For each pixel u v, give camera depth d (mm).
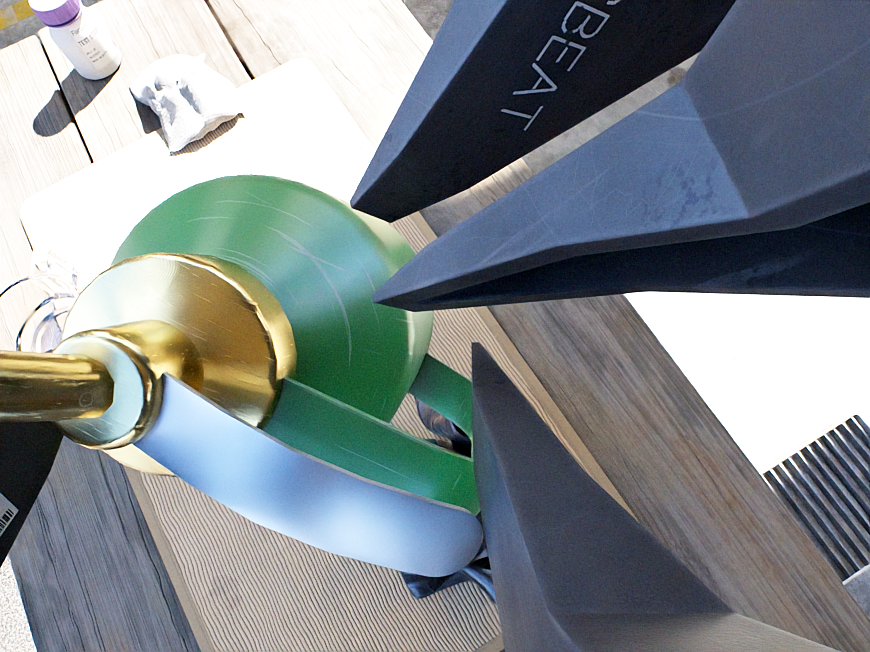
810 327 1344
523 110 100
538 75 95
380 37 558
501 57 89
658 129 64
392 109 529
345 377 132
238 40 568
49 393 79
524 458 76
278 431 111
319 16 572
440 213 491
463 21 88
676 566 60
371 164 104
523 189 78
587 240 70
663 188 63
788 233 86
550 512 68
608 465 416
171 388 89
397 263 150
